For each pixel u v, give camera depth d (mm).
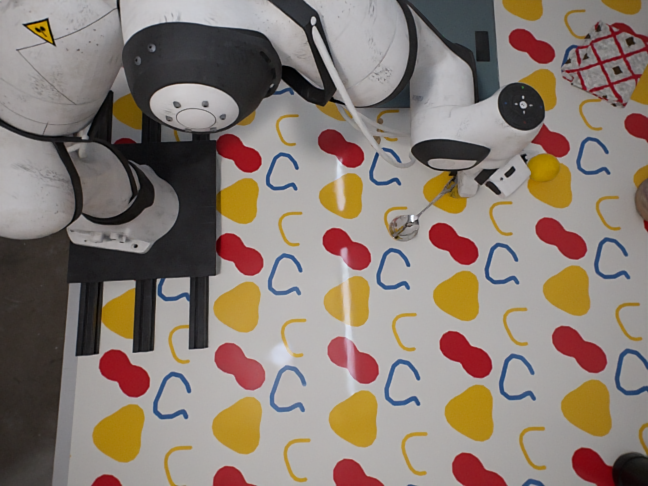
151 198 749
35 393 1498
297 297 851
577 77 930
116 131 920
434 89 589
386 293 853
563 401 814
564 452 797
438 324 842
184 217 846
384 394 816
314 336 836
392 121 927
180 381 819
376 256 868
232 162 907
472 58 607
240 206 888
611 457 796
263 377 821
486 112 553
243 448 796
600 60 938
